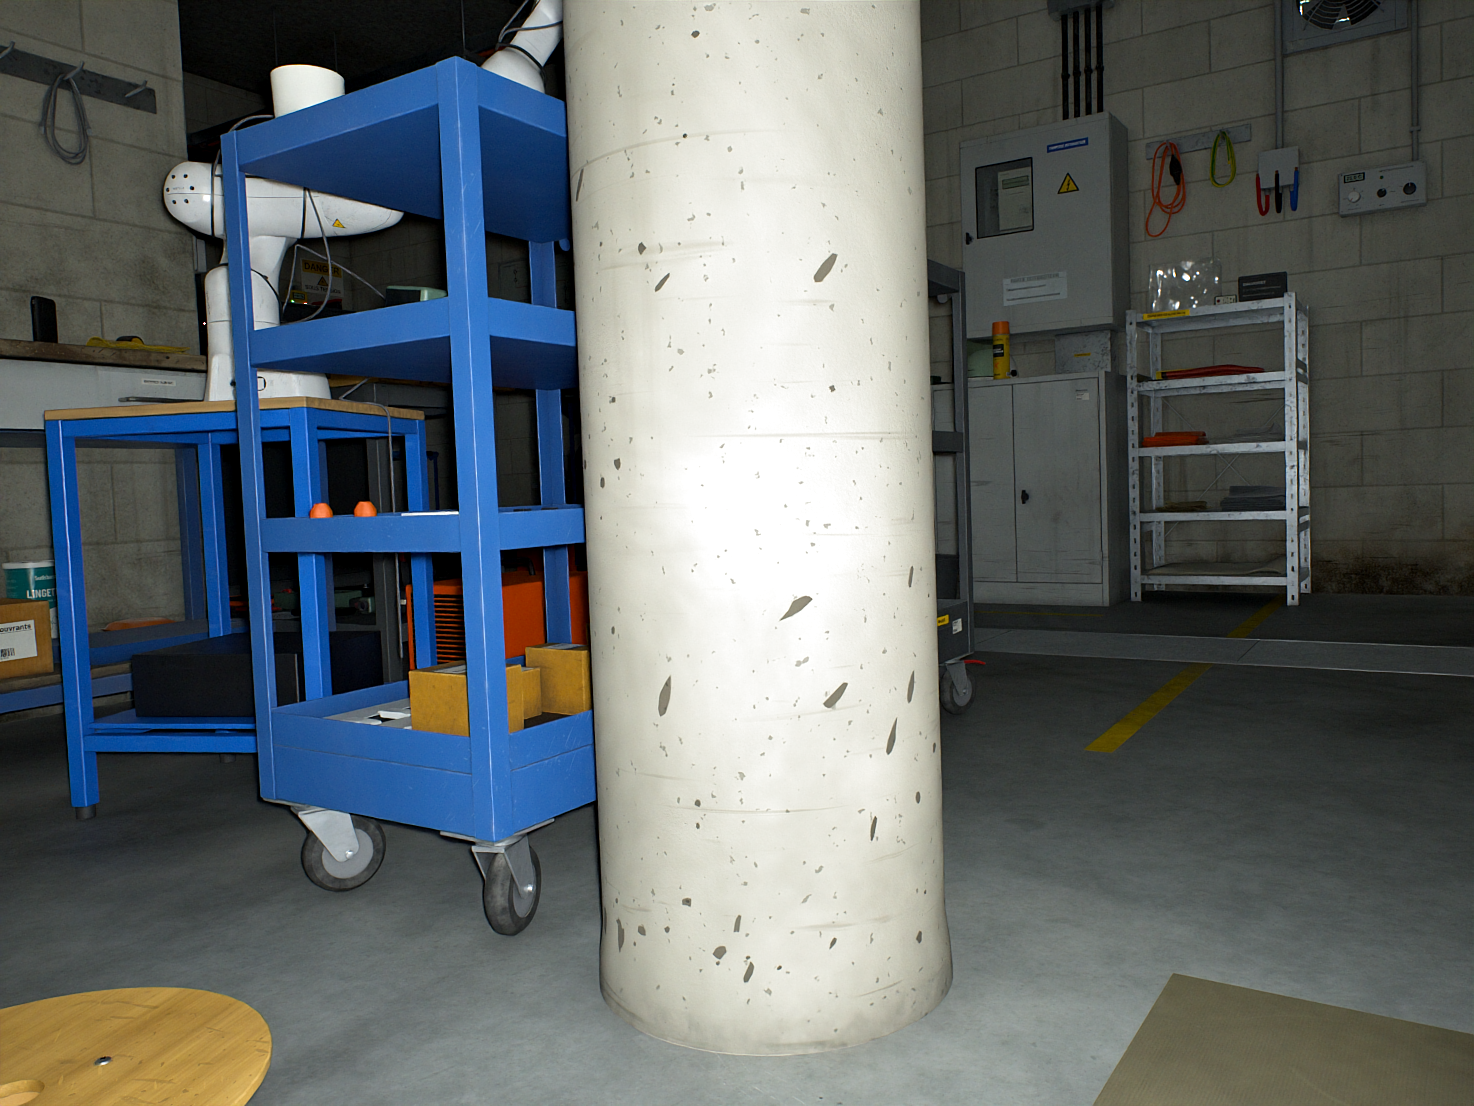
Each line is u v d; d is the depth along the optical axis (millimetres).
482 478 1116
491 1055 958
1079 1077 889
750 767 934
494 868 1188
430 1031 1005
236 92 6310
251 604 1322
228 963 1171
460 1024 1016
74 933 1271
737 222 910
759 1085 894
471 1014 1035
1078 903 1249
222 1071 713
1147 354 4445
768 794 935
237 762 2083
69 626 1718
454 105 1093
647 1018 985
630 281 948
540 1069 932
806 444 924
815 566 931
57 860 1538
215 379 1777
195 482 2902
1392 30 3925
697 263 918
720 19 902
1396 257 3971
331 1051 976
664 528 945
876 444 953
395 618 2674
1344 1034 935
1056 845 1447
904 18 977
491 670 1126
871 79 941
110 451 2764
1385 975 1047
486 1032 999
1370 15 3957
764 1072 914
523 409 6255
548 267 1744
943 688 2235
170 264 2896
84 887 1424
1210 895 1258
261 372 1778
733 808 939
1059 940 1152
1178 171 4277
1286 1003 992
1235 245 4248
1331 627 3296
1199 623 3485
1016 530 4179
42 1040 764
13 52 2576
